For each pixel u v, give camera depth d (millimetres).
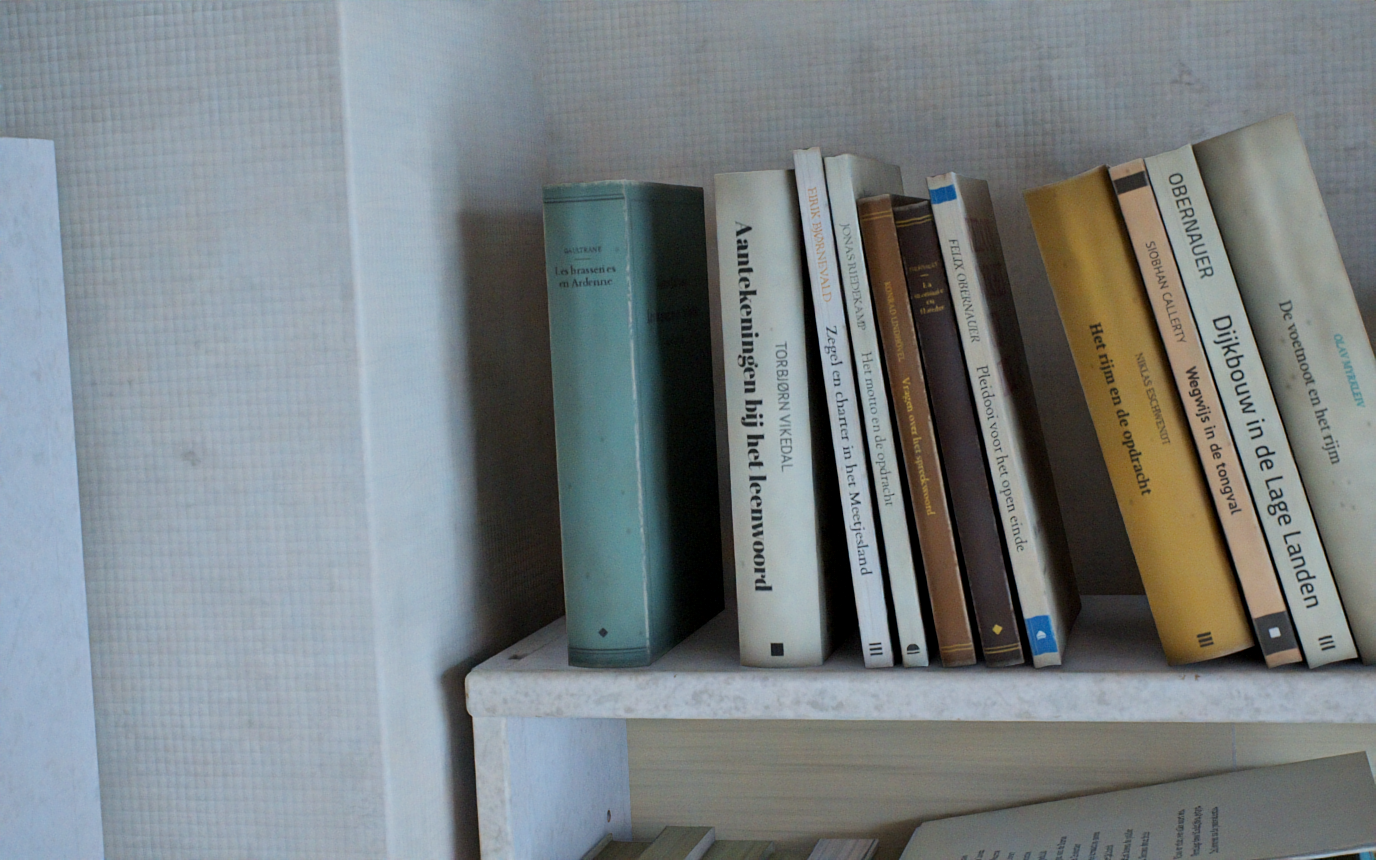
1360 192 1149
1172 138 1171
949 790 1203
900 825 1212
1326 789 1057
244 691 1006
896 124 1208
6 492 931
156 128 993
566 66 1253
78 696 984
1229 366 943
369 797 995
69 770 975
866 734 1212
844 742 1216
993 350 983
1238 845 996
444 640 1068
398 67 1031
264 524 996
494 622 1141
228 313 992
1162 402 954
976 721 1196
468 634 1102
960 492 977
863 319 982
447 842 1063
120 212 1002
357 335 978
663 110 1240
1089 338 958
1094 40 1177
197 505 1004
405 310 1030
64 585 975
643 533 1025
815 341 1022
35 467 955
